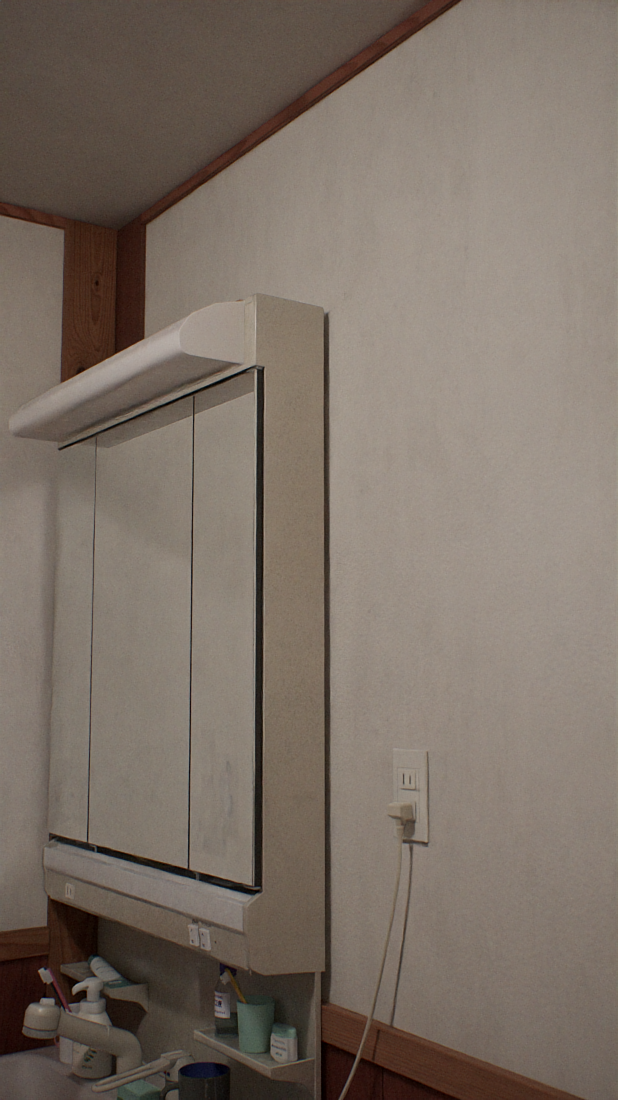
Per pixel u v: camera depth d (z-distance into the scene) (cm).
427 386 161.1
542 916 137.1
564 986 133.7
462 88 159.2
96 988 205.1
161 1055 186.3
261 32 172.5
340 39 174.4
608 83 137.4
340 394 178.0
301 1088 168.6
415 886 156.1
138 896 189.8
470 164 156.8
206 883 177.4
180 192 224.4
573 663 135.8
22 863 223.1
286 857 167.3
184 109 195.5
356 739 169.0
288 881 167.1
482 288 153.1
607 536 132.9
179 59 179.9
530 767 140.3
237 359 174.5
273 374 174.3
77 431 221.0
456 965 148.6
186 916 177.6
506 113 151.6
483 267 153.2
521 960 139.4
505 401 148.1
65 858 214.5
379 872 162.6
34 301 235.8
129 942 216.8
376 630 166.8
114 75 184.6
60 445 232.6
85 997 226.3
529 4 149.4
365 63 176.8
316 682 173.2
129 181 223.4
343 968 167.9
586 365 137.3
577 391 138.1
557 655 138.0
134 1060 199.0
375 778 164.7
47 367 236.0
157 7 166.1
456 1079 144.6
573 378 138.8
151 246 235.9
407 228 167.1
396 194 169.8
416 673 158.9
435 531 157.6
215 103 193.6
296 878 167.9
